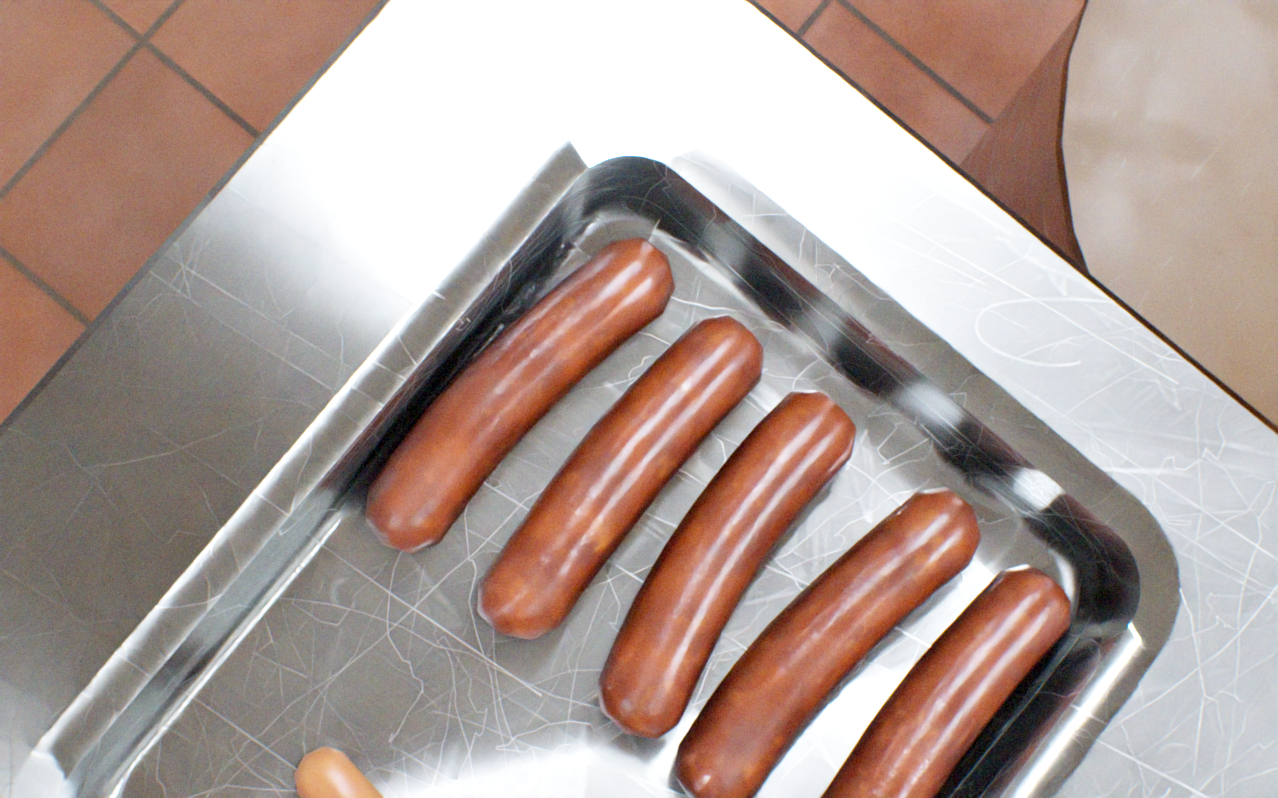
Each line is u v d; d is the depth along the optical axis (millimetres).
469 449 665
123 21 1610
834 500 702
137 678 634
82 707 631
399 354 658
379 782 674
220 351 693
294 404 692
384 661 680
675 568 664
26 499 679
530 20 721
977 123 1661
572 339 670
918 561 667
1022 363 718
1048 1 1683
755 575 696
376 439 673
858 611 664
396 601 683
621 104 720
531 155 714
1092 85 1050
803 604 669
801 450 672
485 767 677
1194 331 1028
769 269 688
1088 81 1050
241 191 702
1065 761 656
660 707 654
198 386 690
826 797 665
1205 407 721
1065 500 676
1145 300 1032
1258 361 1025
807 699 664
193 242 698
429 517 664
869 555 670
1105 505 671
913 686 667
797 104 725
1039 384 717
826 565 699
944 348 675
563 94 718
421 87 714
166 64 1607
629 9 725
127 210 1586
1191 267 1030
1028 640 669
